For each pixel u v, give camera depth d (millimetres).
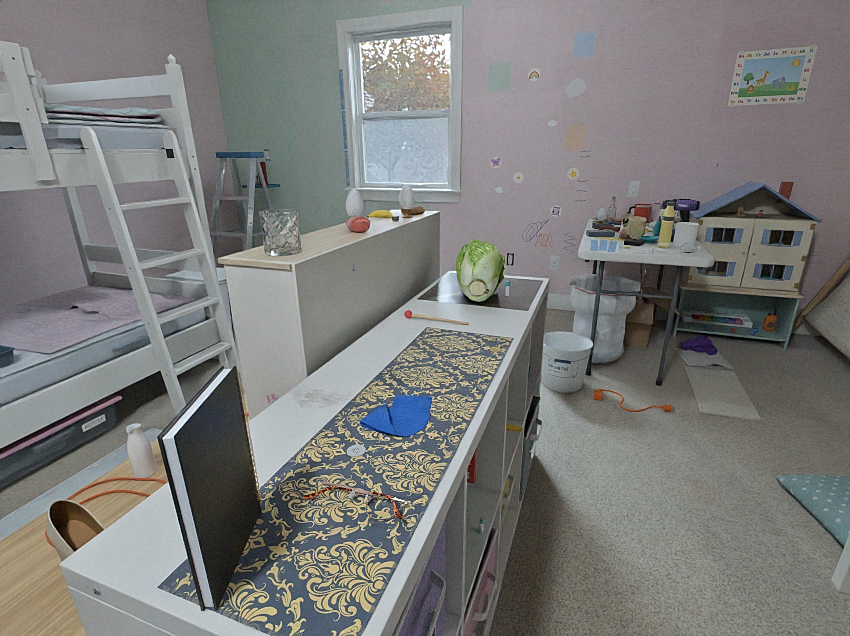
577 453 1946
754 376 2583
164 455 407
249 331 1055
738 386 2459
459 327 1230
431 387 916
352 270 1176
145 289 1989
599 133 3208
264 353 1061
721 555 1451
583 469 1848
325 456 712
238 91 4109
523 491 1647
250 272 997
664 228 2300
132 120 2110
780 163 2904
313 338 1045
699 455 1924
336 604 479
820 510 1542
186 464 417
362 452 717
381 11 3456
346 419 810
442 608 806
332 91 3798
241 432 544
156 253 2616
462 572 821
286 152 4139
